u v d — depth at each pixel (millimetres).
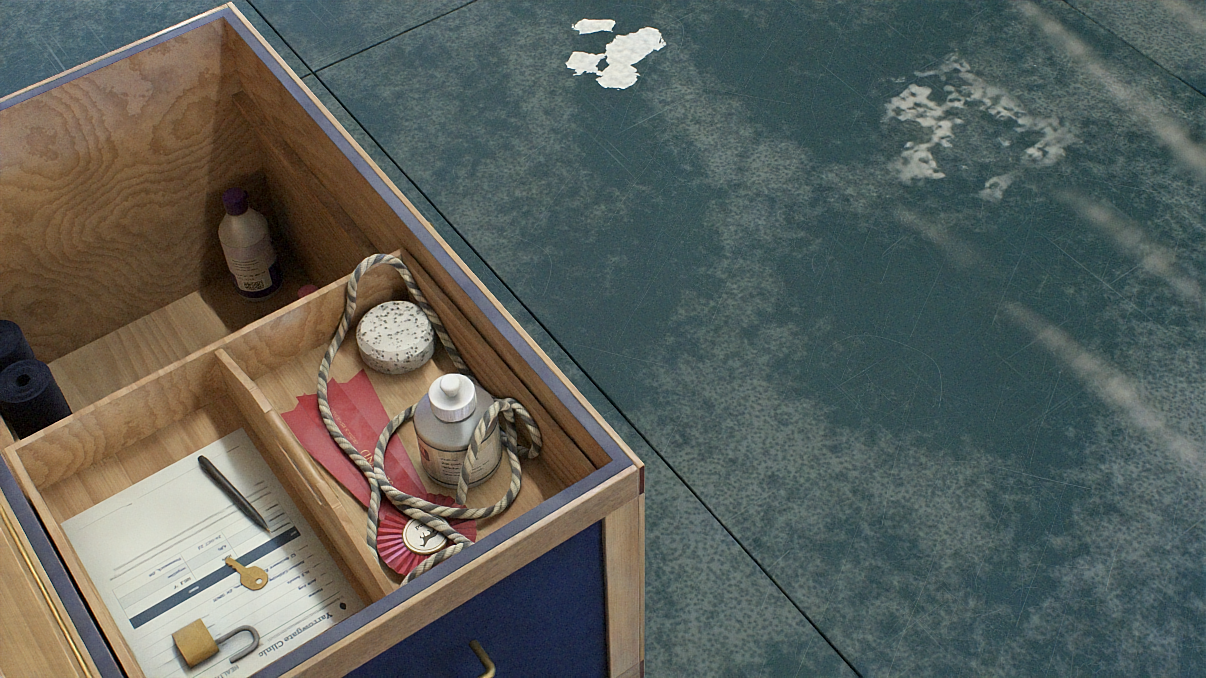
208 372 1640
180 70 1945
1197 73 2548
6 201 1913
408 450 1625
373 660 1406
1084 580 1918
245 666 1460
